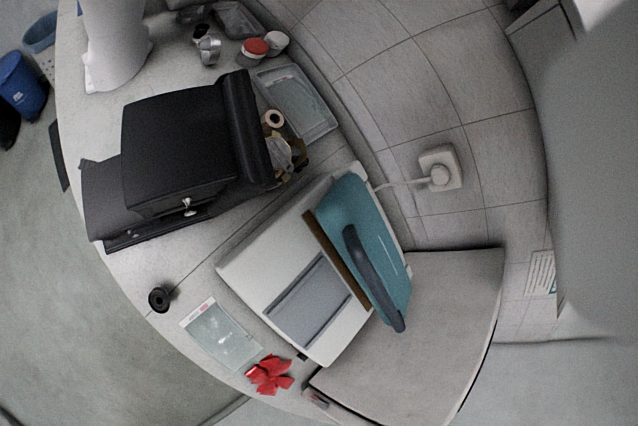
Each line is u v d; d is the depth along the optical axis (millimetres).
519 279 343
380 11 258
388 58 334
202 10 276
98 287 629
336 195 293
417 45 272
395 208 566
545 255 244
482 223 394
